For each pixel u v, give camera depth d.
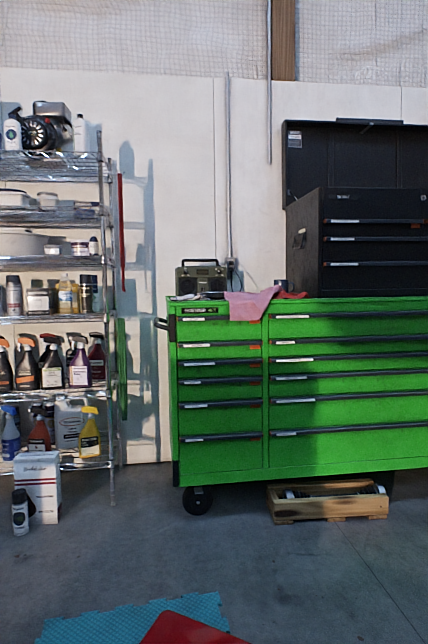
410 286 2.070
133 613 1.415
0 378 2.030
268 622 1.382
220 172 2.516
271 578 1.587
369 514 1.969
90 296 2.066
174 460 1.911
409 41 2.721
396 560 1.679
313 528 1.905
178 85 2.440
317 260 2.002
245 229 2.567
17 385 2.059
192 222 2.519
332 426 2.004
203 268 2.263
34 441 2.109
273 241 2.597
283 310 1.920
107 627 1.359
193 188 2.503
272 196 2.572
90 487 2.323
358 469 2.041
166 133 2.454
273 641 1.308
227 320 1.888
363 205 2.001
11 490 2.302
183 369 1.880
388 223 2.026
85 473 2.497
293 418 1.972
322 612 1.420
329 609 1.433
